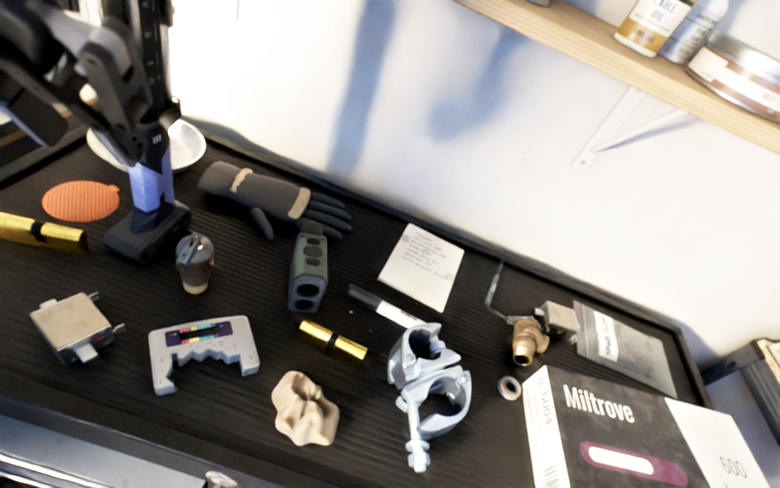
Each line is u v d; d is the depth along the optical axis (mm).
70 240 436
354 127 669
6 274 416
